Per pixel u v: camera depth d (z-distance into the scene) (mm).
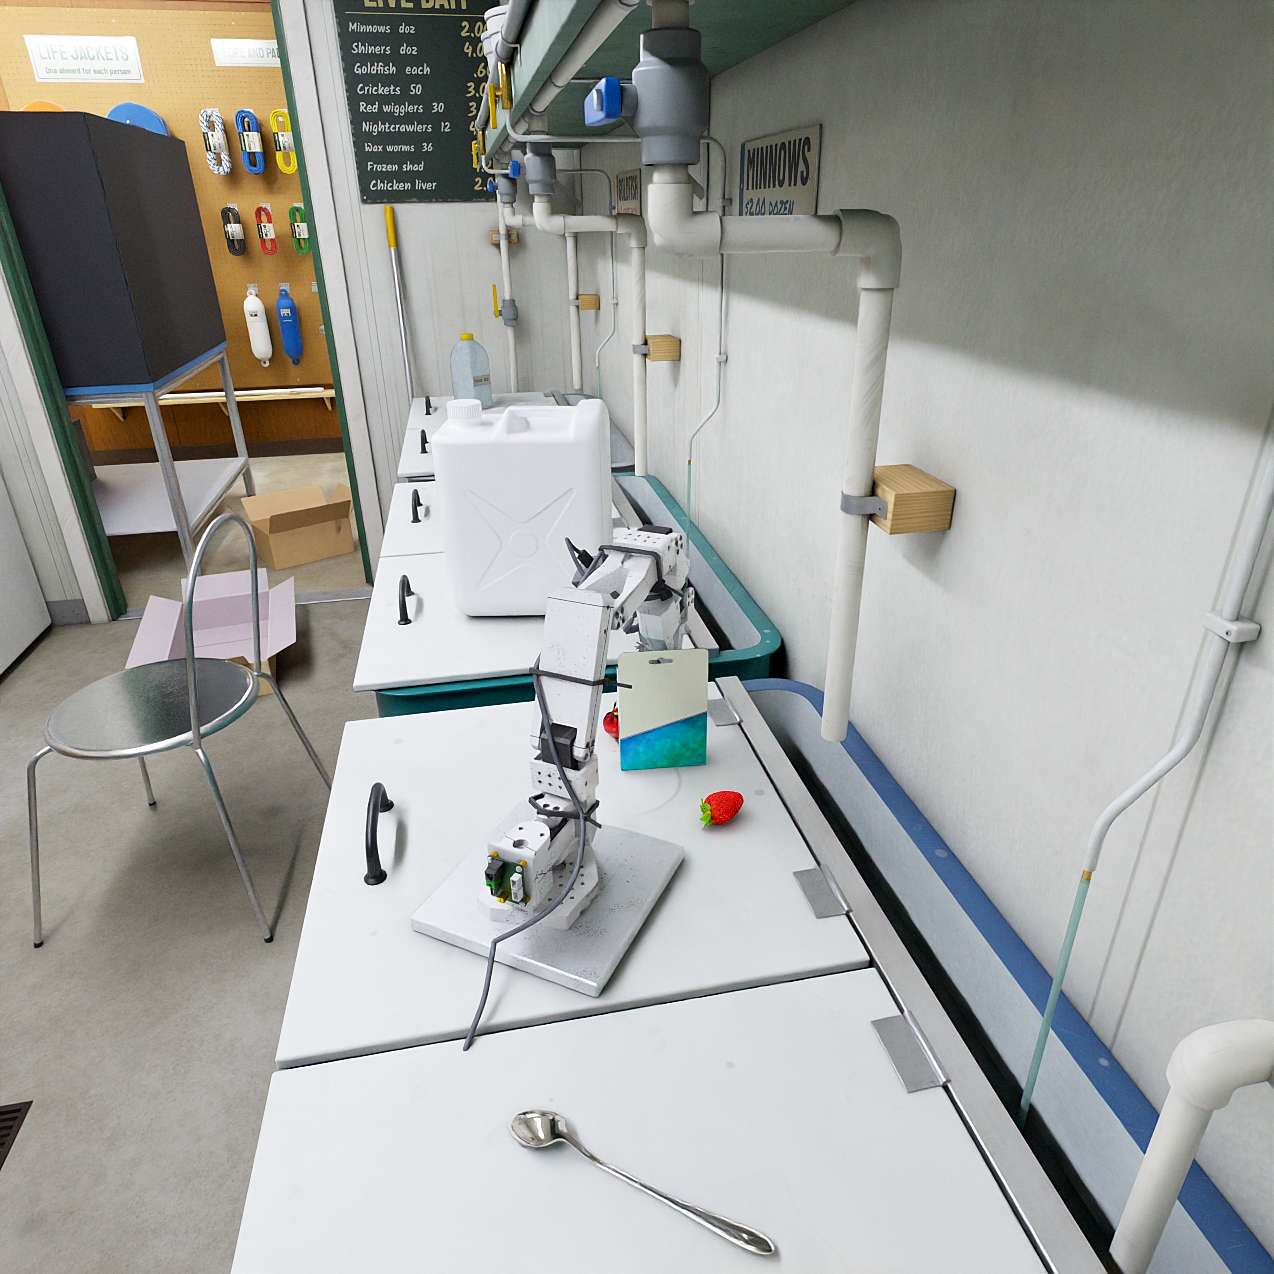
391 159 2815
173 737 1702
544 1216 530
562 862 779
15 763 2427
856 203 918
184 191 3907
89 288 3080
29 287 2862
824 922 746
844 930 737
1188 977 564
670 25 612
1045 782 693
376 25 2658
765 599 1350
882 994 677
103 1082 1525
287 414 5425
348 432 3198
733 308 1366
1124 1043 631
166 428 5324
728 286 1380
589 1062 626
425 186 2867
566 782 731
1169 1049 587
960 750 818
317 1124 586
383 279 2967
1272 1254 519
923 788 898
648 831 859
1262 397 470
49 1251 1276
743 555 1442
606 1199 539
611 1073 618
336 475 5093
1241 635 483
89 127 2897
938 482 795
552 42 779
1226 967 532
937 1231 519
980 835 797
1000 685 742
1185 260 511
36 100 4510
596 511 1218
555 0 731
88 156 2919
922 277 802
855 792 993
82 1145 1421
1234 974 527
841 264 968
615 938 711
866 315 733
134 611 3350
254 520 3831
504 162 2473
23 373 2865
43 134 2870
